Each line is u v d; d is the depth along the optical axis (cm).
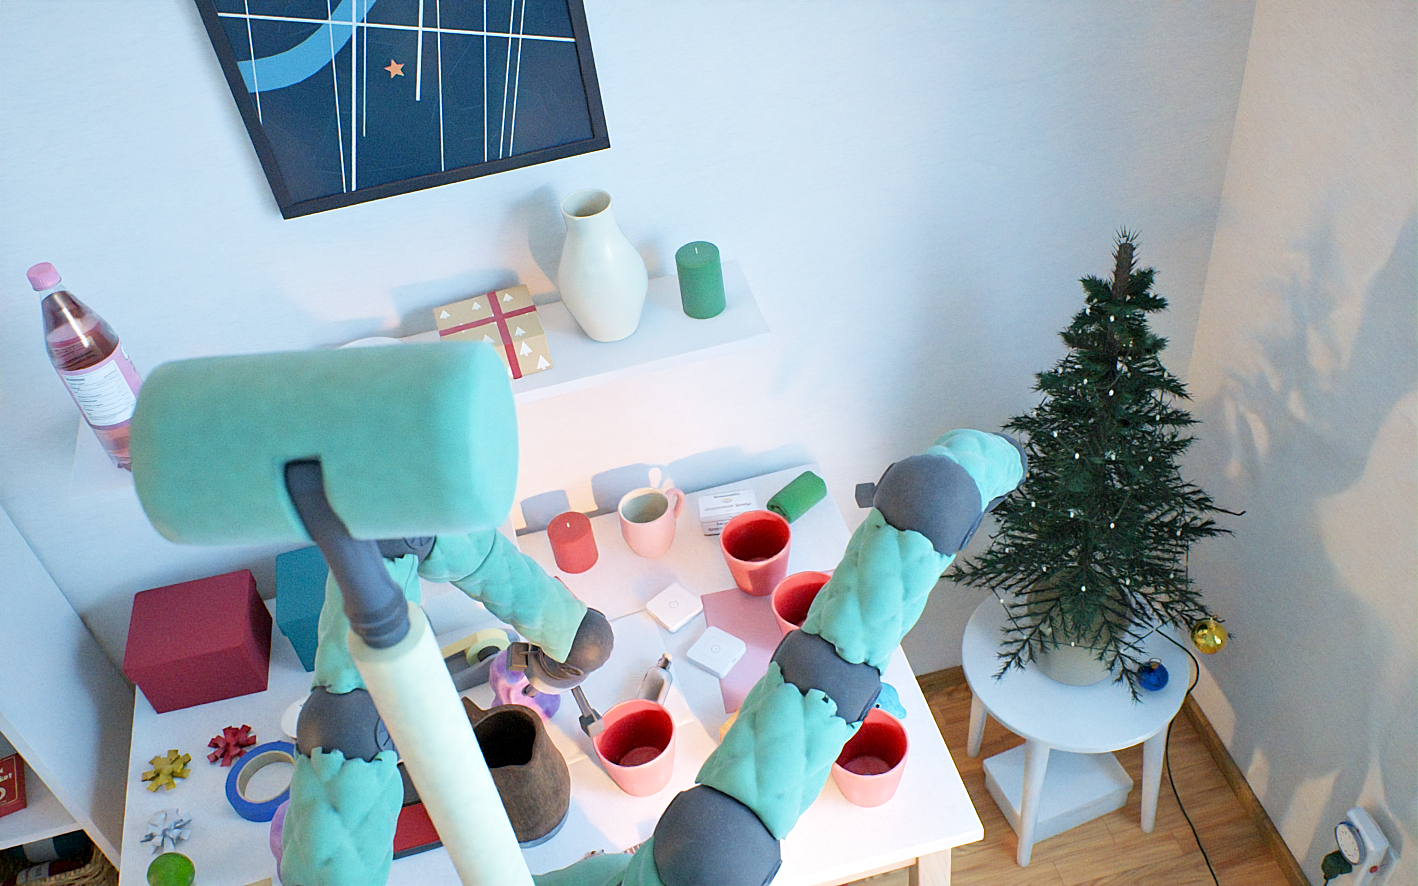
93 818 192.9
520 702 184.1
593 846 173.4
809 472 209.5
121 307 173.8
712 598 200.4
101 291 171.6
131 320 175.4
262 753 187.5
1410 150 157.6
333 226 172.6
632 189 178.6
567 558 204.8
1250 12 182.0
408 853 175.2
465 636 201.2
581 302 172.7
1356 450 184.3
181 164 162.6
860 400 214.4
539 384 175.3
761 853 120.0
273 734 192.7
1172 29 181.0
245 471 75.0
